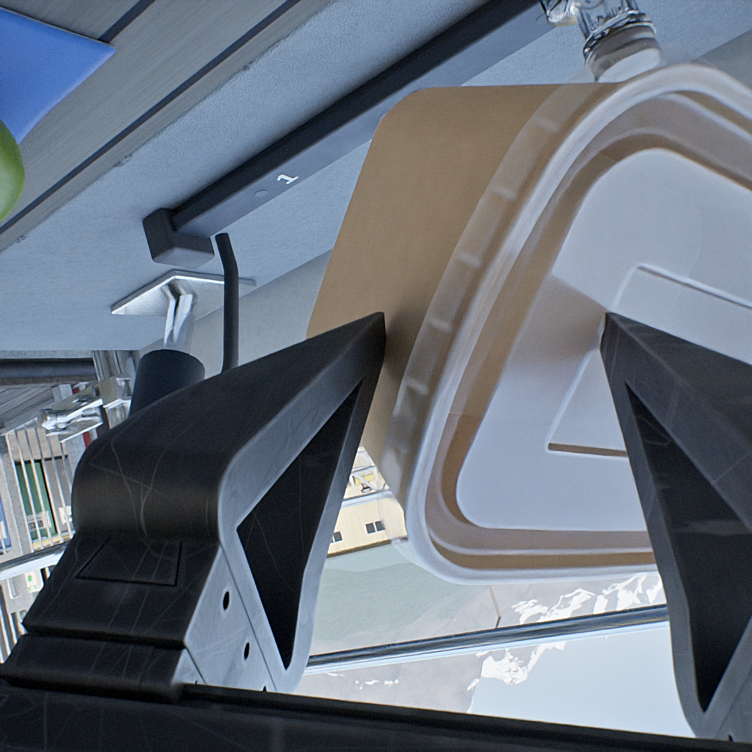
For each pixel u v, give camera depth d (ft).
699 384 0.310
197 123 1.229
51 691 0.230
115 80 1.049
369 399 0.456
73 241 1.537
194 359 1.889
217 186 1.462
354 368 0.413
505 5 1.099
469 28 1.132
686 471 0.365
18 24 0.871
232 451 0.263
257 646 0.301
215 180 1.458
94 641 0.231
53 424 2.651
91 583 0.247
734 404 0.286
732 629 0.316
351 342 0.403
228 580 0.264
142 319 2.236
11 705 0.218
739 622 0.316
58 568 0.253
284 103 1.250
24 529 14.739
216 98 1.172
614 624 2.010
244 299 2.537
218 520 0.251
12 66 0.943
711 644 0.316
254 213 1.685
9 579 14.743
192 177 1.416
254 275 2.144
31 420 14.366
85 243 1.565
